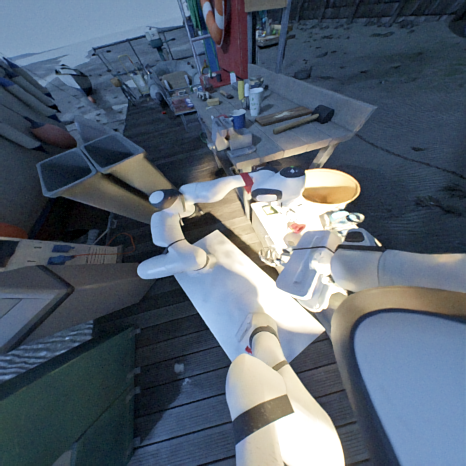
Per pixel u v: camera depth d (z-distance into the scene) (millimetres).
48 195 529
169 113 2779
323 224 658
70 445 532
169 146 2266
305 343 528
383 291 73
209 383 775
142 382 813
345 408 669
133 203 812
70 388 592
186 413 728
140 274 394
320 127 565
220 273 708
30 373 614
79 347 801
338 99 514
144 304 1038
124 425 697
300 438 212
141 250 1290
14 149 1227
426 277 102
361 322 62
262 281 662
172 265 388
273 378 274
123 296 863
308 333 542
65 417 549
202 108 844
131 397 771
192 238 1285
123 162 590
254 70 904
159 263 392
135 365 859
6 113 1289
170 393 775
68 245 919
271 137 574
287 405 238
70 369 614
